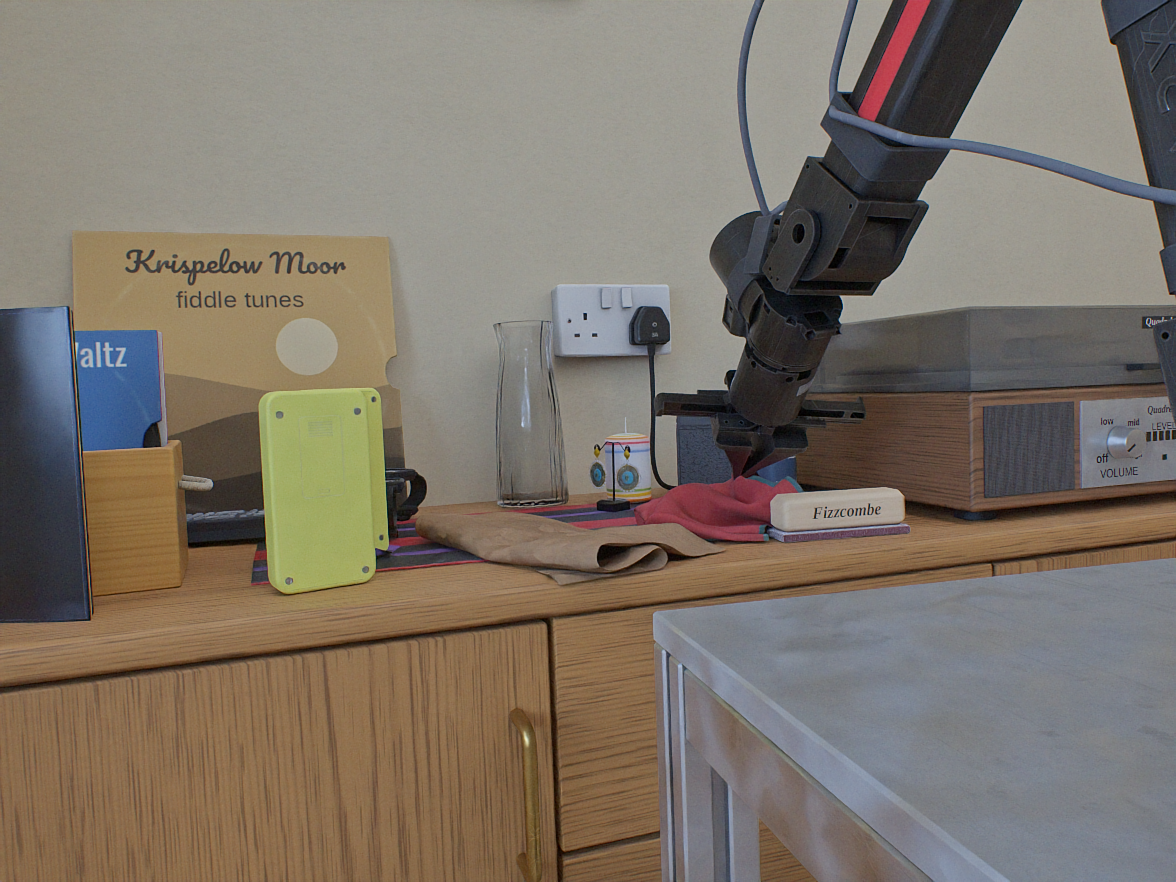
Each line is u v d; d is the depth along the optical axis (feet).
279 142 3.116
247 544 2.597
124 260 2.933
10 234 2.857
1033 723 0.967
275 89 3.105
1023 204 4.234
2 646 1.595
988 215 4.167
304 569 1.912
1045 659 1.179
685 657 1.351
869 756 0.899
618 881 2.027
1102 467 2.564
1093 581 1.598
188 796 1.715
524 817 1.945
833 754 0.917
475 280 3.367
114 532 1.973
